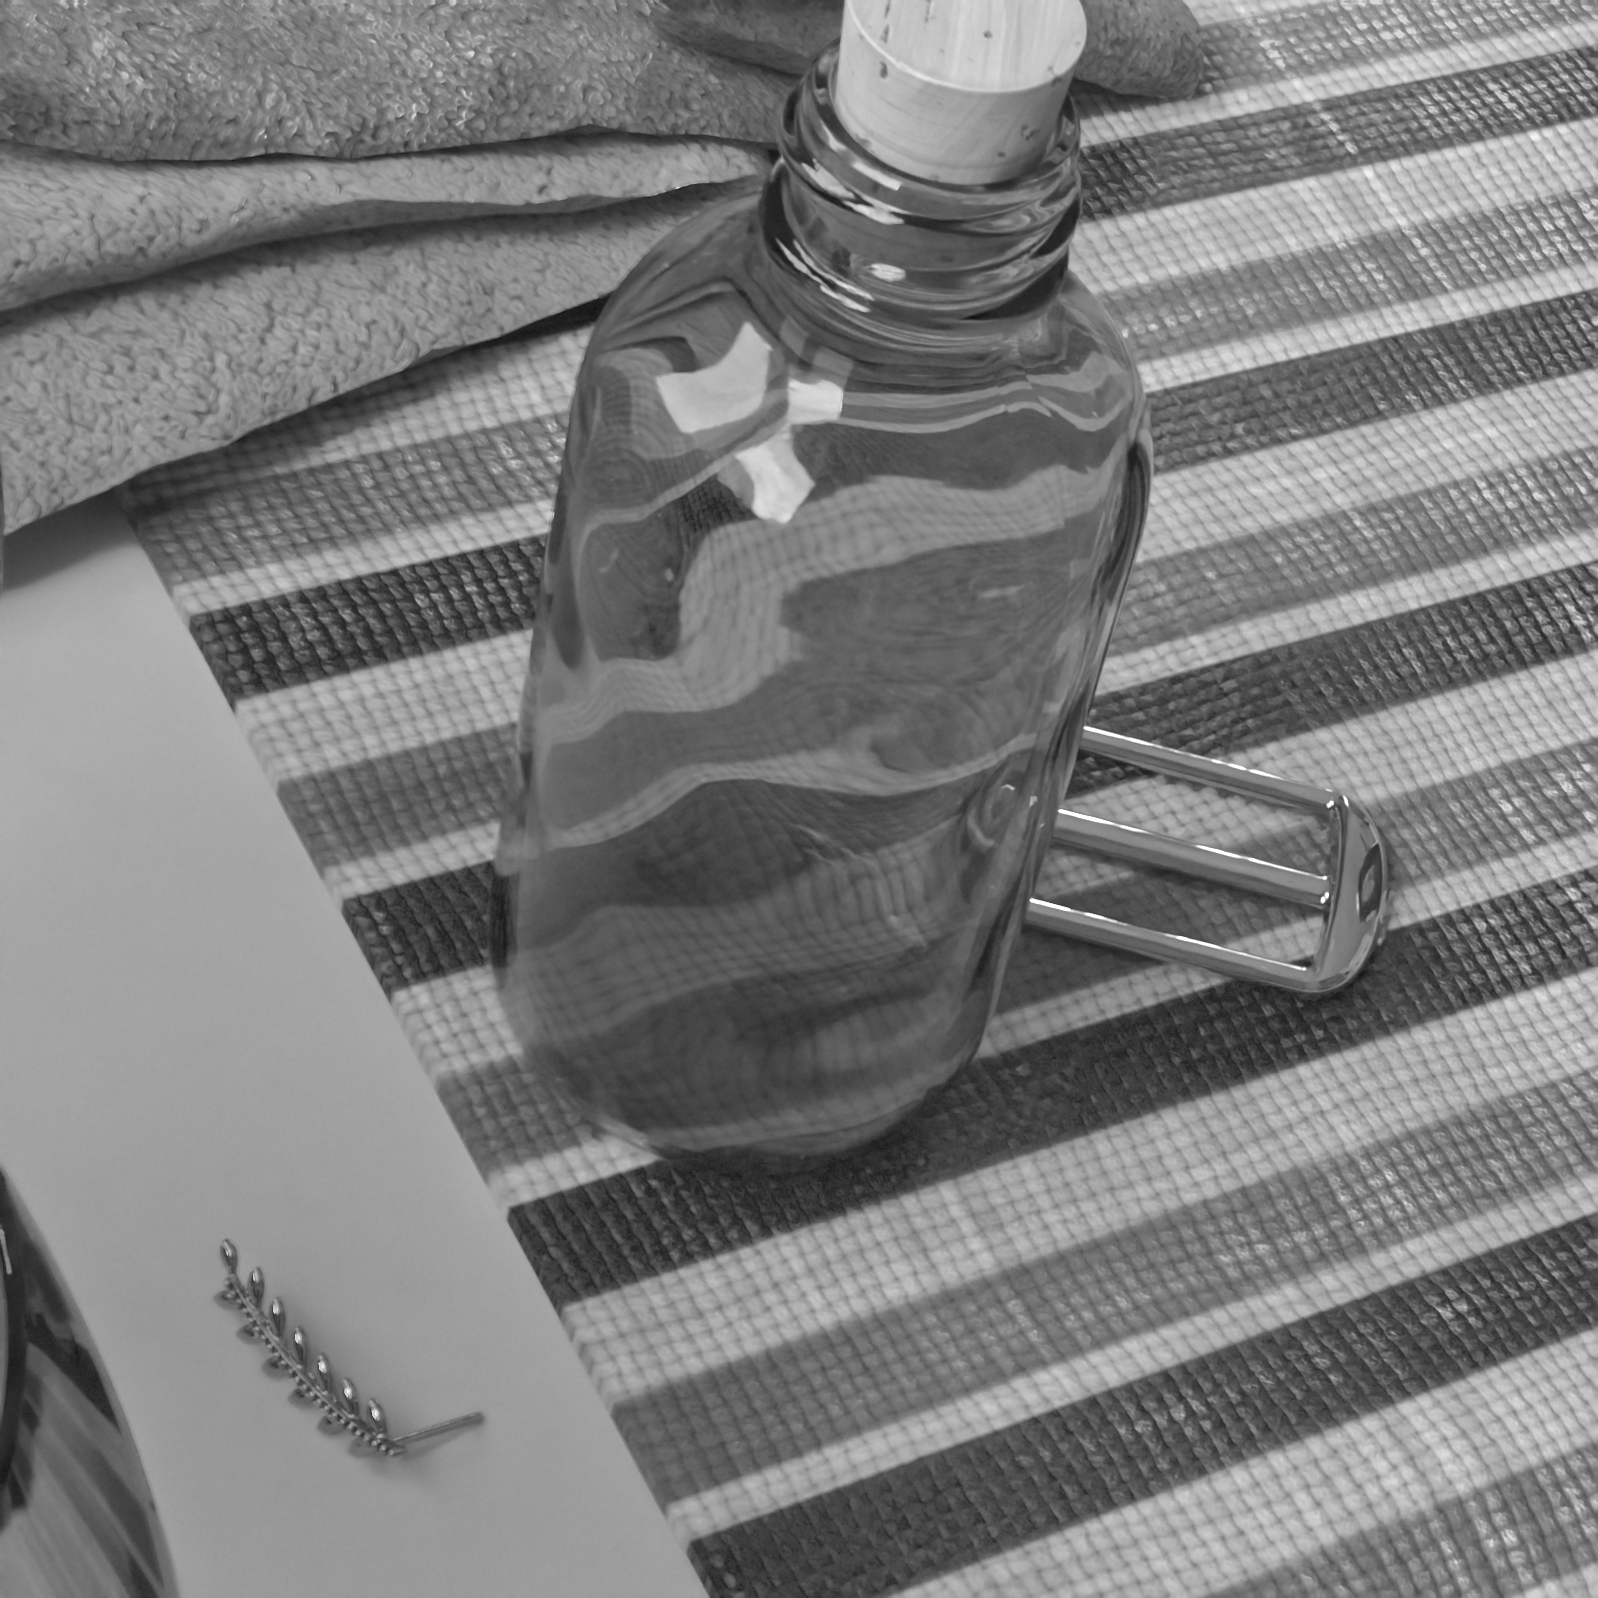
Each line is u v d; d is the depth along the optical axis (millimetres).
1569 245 449
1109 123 442
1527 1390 358
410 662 375
